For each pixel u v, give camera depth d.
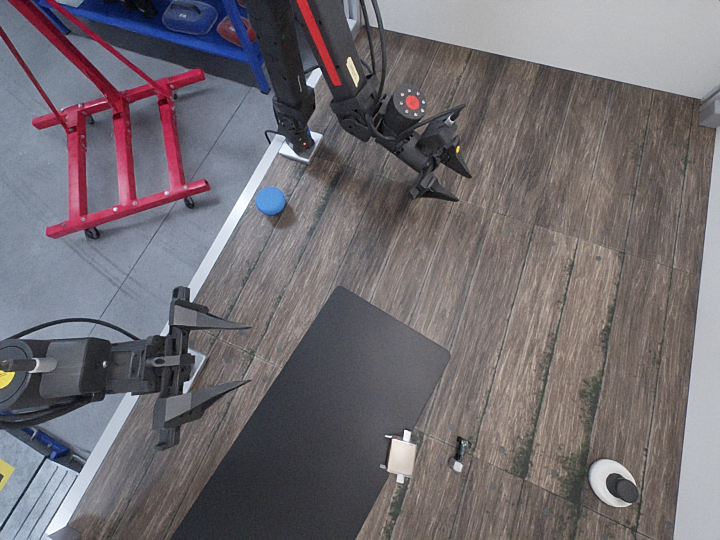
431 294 0.598
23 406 0.256
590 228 0.617
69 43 1.449
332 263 0.632
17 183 1.758
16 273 1.579
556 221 0.626
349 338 0.582
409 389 0.547
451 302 0.591
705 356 0.512
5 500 1.195
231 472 0.527
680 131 0.670
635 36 0.635
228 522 0.505
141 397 0.577
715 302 0.529
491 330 0.570
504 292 0.590
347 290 0.611
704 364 0.509
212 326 0.318
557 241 0.613
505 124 0.707
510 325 0.570
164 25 1.785
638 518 0.471
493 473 0.502
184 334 0.336
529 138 0.691
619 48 0.664
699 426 0.482
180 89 1.893
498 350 0.559
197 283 0.643
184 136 1.777
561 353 0.550
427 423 0.530
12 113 1.931
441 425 0.528
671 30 0.605
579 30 0.662
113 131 1.827
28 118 1.908
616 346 0.547
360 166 0.699
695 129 0.669
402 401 0.542
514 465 0.503
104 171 1.740
